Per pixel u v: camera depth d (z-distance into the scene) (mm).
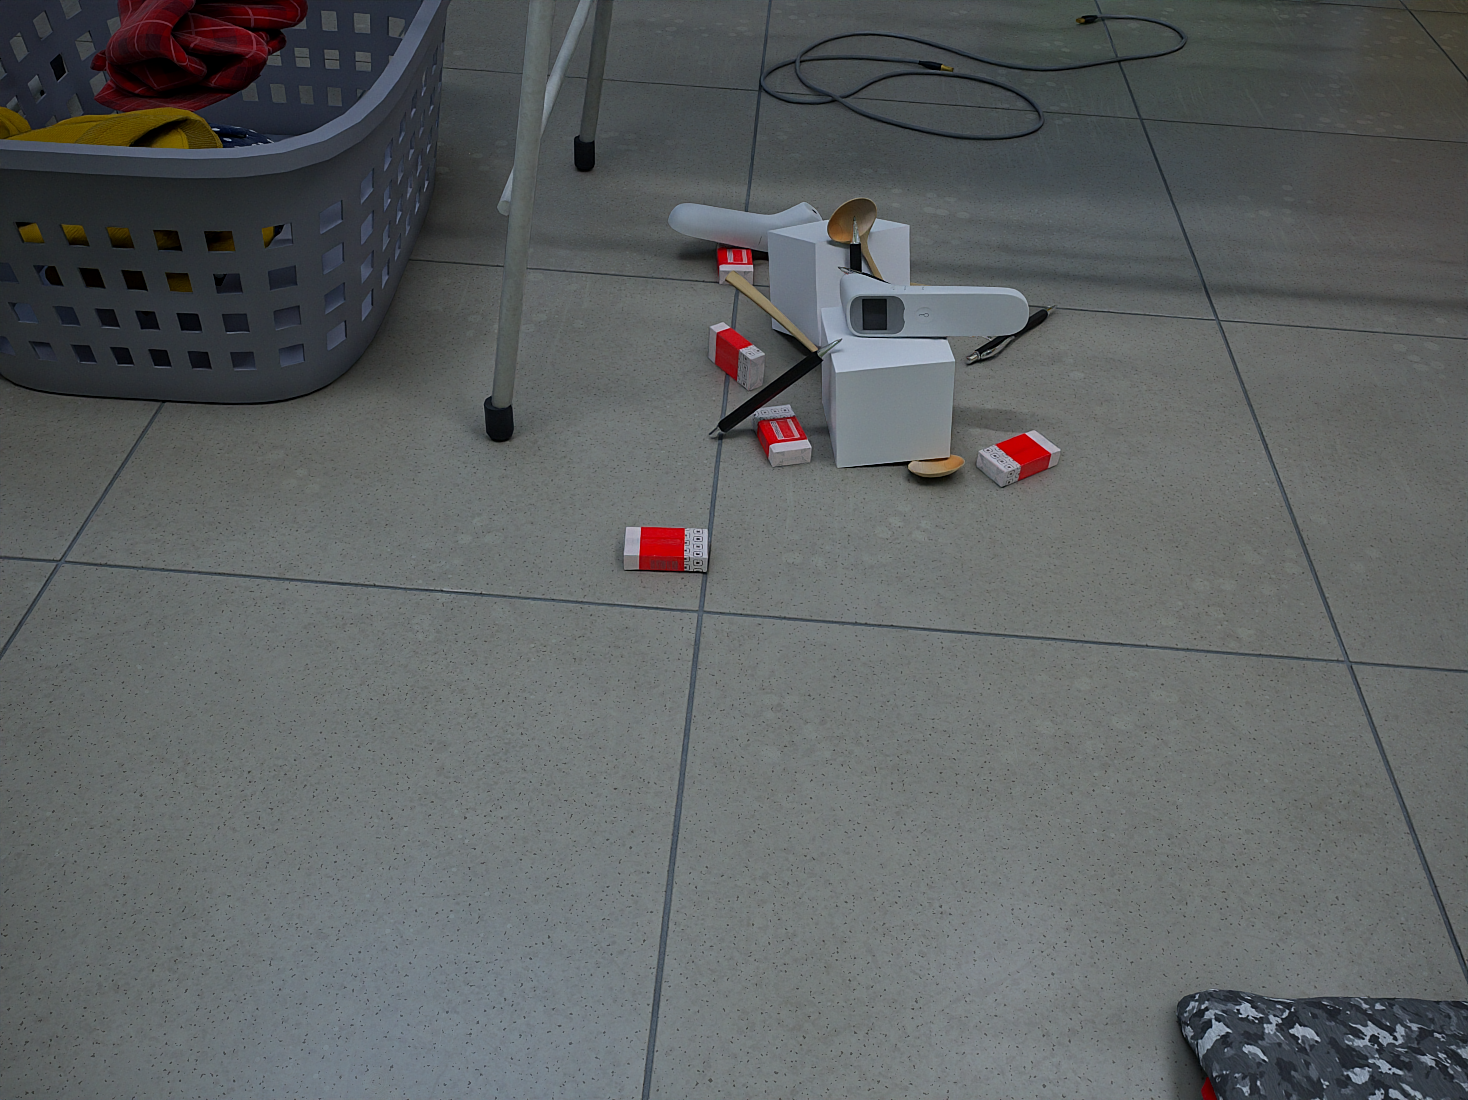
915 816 842
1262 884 817
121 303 1042
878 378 1046
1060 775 872
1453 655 972
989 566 1019
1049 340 1257
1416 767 892
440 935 764
